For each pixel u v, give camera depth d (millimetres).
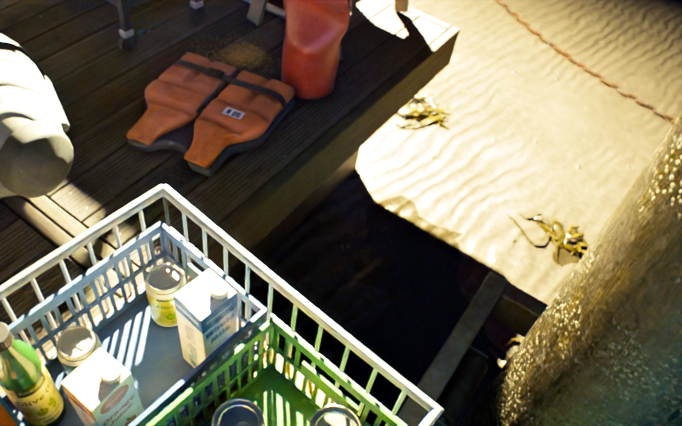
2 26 2184
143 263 978
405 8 2530
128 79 2034
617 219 893
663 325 763
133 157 1776
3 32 2156
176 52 2175
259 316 860
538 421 1079
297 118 1990
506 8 4705
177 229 1609
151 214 1633
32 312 815
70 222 1579
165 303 931
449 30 2522
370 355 783
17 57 1128
